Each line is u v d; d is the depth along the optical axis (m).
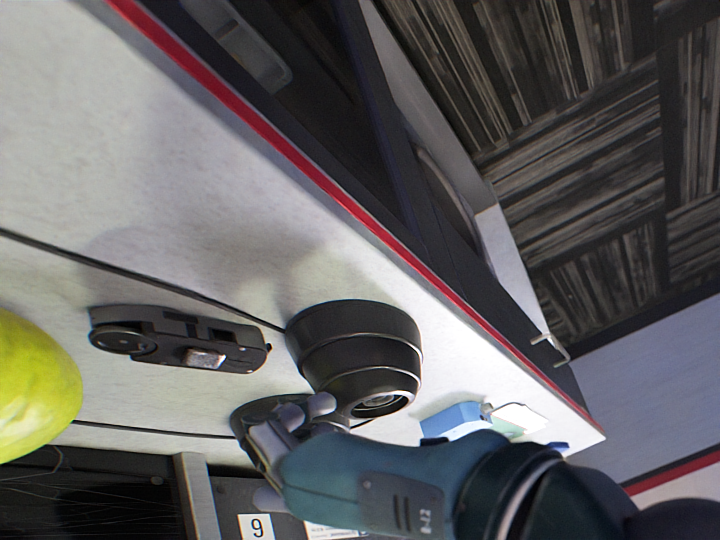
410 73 0.827
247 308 0.275
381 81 0.494
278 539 0.474
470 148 1.111
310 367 0.299
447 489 0.175
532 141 1.156
